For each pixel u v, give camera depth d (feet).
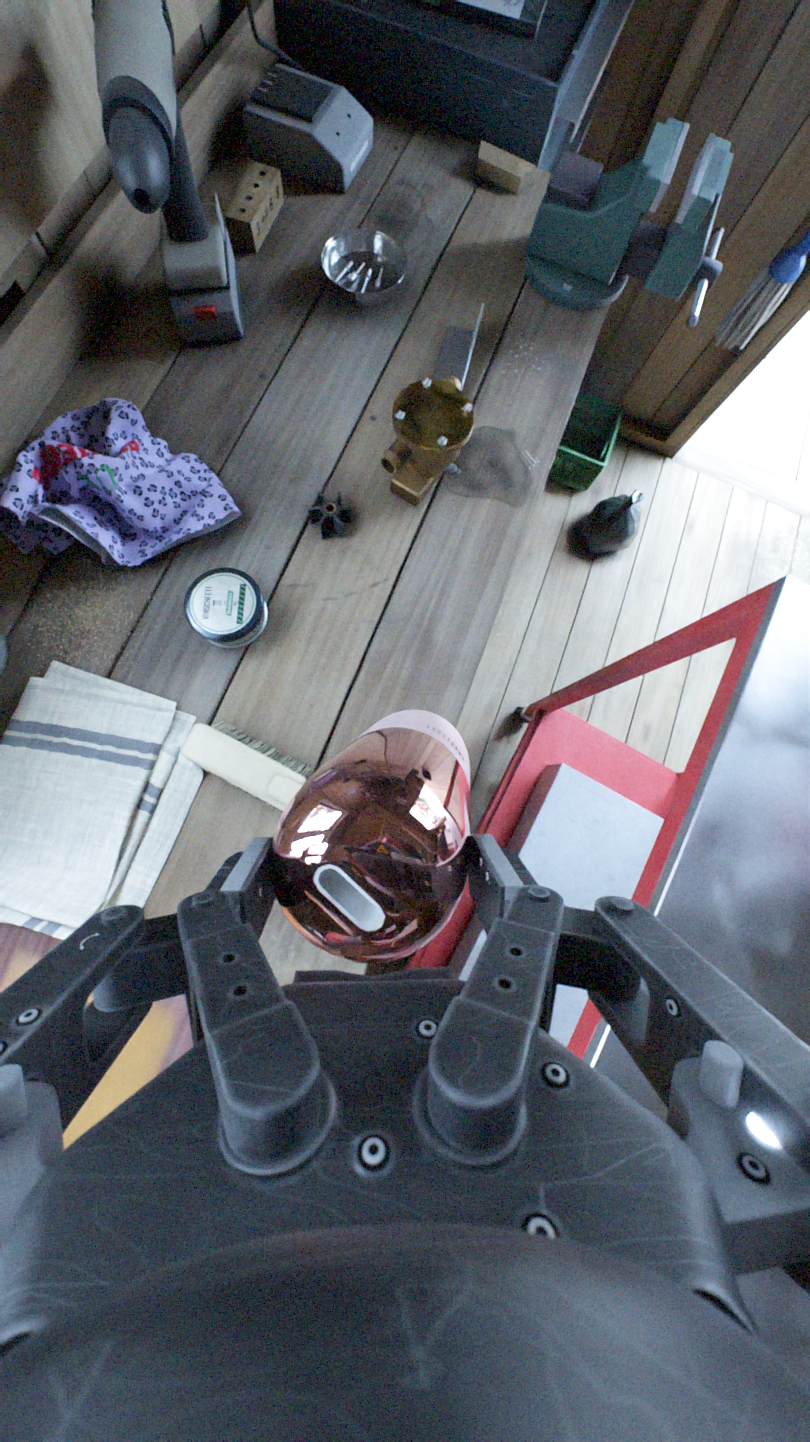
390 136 2.038
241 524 1.635
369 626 1.600
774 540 5.167
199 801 1.456
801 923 1.388
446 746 0.652
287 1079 0.173
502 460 1.759
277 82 1.813
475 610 1.638
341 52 1.982
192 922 0.315
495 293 1.909
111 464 1.390
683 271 1.737
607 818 3.387
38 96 1.278
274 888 0.438
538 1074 0.204
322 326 1.815
